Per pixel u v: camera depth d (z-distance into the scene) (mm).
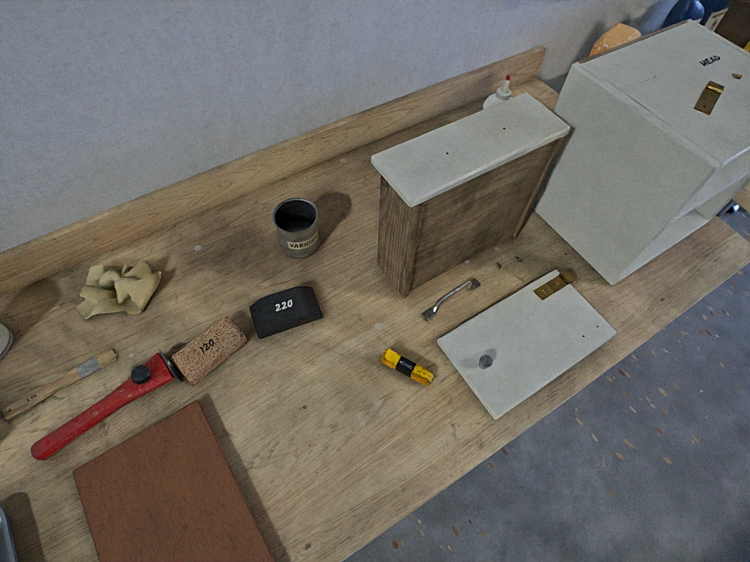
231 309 848
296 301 821
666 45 788
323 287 879
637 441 1580
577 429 1600
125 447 691
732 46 796
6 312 833
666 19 1213
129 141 794
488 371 776
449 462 708
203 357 765
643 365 1739
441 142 692
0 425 720
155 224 930
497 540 1405
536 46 1217
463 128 711
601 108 735
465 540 1404
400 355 805
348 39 884
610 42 933
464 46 1071
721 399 1668
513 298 856
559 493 1483
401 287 851
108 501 649
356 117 1022
